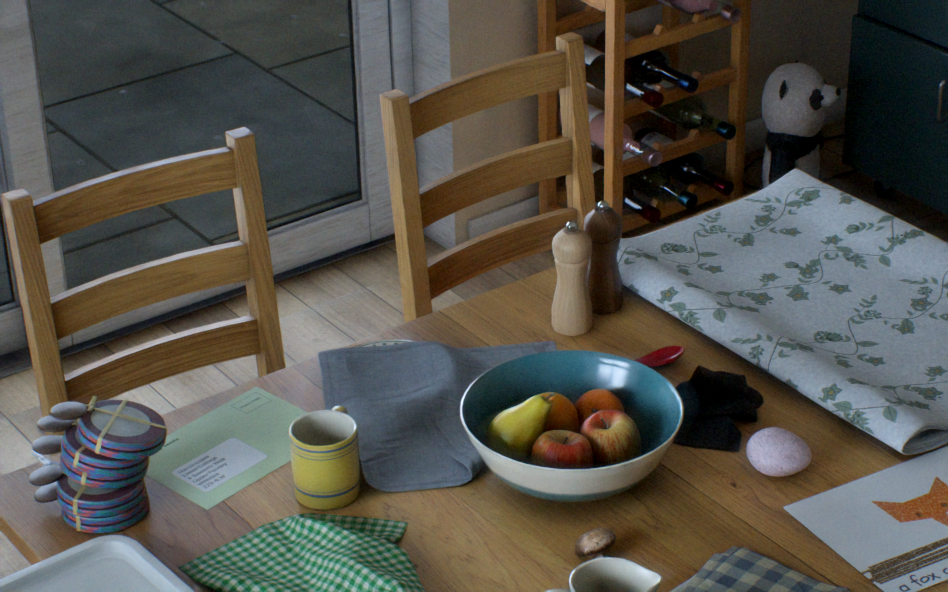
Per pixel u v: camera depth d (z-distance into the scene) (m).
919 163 4.603
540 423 2.517
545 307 2.934
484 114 4.538
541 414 2.512
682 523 2.482
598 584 2.238
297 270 4.594
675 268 2.990
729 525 2.477
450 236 4.644
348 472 2.504
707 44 4.865
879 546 2.435
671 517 2.493
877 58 4.610
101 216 2.943
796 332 2.834
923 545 2.435
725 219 3.133
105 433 2.451
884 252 3.023
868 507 2.503
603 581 2.236
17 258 2.871
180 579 2.354
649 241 3.074
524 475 2.442
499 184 3.310
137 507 2.496
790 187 3.196
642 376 2.612
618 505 2.517
